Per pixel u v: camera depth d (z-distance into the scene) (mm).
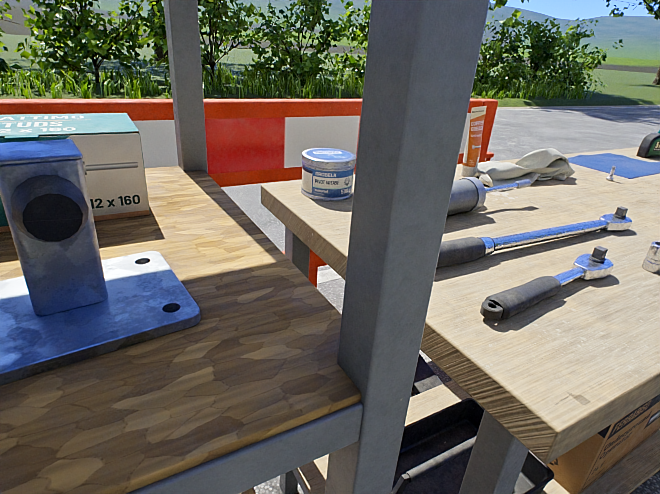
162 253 346
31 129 361
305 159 746
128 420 198
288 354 246
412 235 185
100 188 383
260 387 222
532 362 398
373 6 164
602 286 540
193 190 486
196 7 481
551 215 768
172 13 472
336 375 233
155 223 398
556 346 422
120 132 375
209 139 963
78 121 402
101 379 219
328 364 241
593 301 505
